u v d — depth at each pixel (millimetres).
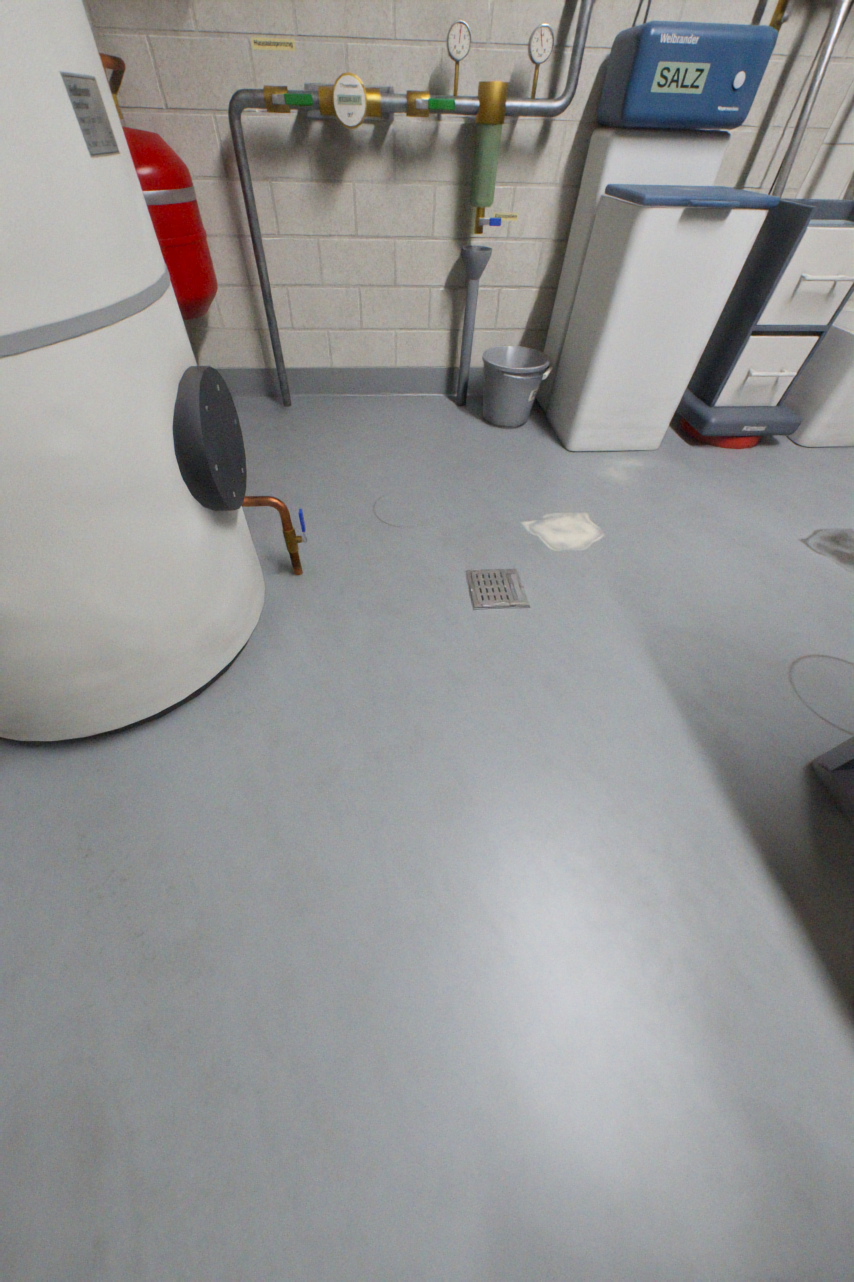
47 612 553
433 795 737
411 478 1384
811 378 1511
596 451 1520
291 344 1630
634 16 1130
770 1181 473
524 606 1027
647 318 1221
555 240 1457
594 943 607
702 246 1109
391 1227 448
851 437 1544
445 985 575
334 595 1040
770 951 605
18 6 340
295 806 720
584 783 755
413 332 1628
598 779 760
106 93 446
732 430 1482
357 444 1519
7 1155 474
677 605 1040
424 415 1677
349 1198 460
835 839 703
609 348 1272
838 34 1077
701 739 814
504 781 755
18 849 670
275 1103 503
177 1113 496
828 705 867
